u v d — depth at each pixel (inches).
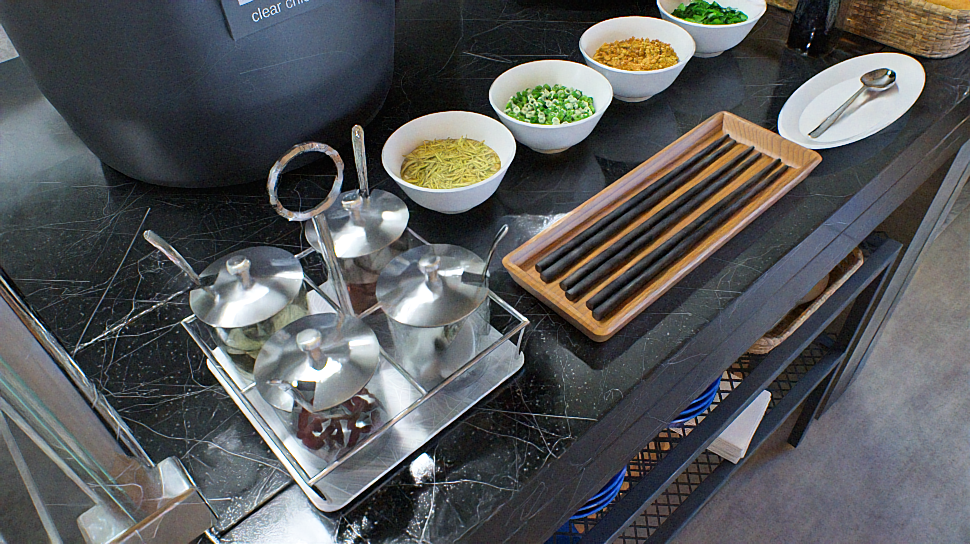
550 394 18.30
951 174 39.96
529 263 21.08
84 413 9.19
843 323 49.98
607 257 20.92
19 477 21.00
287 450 15.55
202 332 20.40
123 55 20.20
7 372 8.13
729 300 20.20
